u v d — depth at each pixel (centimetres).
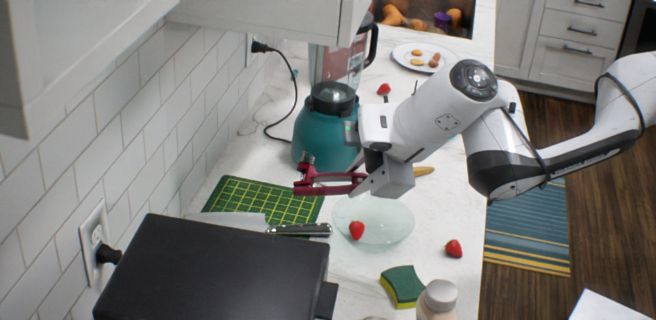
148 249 86.2
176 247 86.9
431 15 306.7
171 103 130.2
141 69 114.0
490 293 263.6
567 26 371.3
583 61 380.2
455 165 170.7
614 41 368.8
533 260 280.4
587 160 97.0
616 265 280.8
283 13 113.3
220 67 154.9
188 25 131.0
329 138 156.8
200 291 81.0
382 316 127.5
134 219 122.5
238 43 164.7
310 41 114.8
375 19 302.4
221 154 167.1
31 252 89.0
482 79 94.2
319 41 114.5
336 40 113.7
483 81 94.1
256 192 155.7
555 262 280.1
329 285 84.5
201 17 117.0
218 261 85.5
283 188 157.6
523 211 307.7
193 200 151.9
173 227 90.1
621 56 366.7
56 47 35.8
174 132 134.5
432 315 109.2
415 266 139.5
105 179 108.1
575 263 280.7
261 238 89.7
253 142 172.7
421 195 159.6
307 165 122.5
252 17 114.9
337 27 112.5
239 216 147.5
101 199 107.3
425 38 232.5
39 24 38.2
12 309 86.0
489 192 97.6
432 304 108.3
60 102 33.7
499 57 391.2
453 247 140.9
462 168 169.8
